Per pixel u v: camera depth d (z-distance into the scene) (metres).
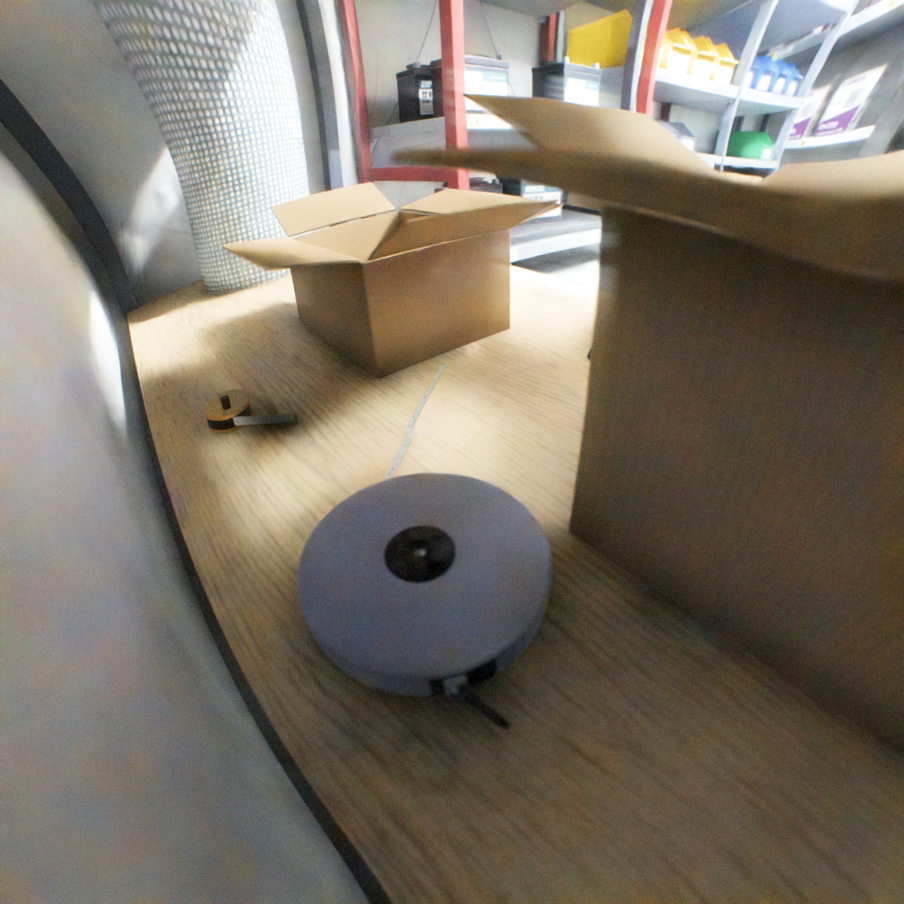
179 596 0.381
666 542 0.243
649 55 1.011
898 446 0.126
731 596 0.221
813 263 0.123
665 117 1.759
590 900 0.145
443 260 0.441
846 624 0.168
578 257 1.421
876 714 0.174
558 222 1.318
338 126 1.004
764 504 0.184
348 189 0.607
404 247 0.391
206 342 0.599
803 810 0.162
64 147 0.704
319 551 0.263
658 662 0.232
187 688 0.232
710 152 2.237
